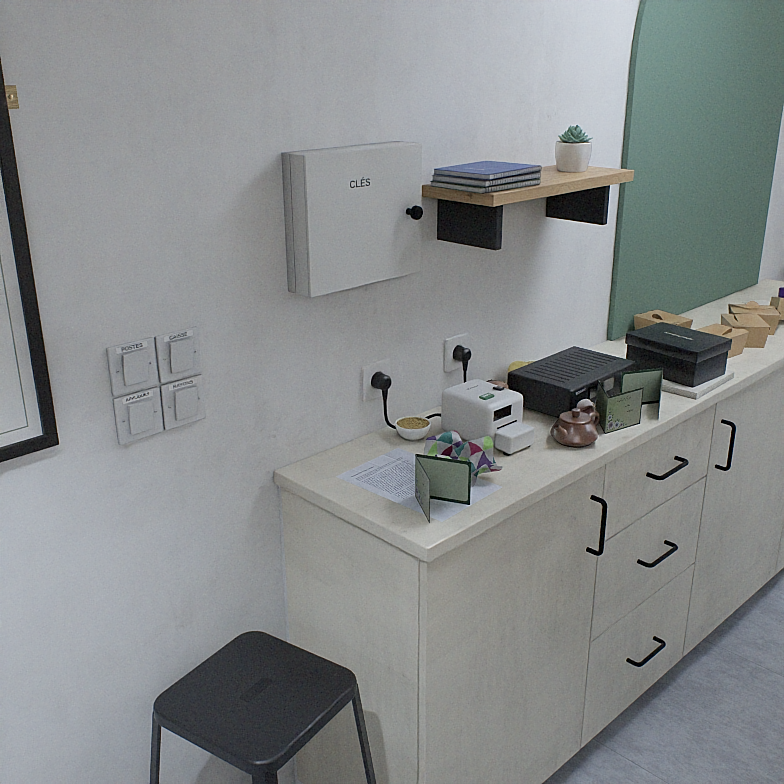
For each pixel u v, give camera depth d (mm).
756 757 2291
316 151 1641
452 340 2103
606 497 1963
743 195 2956
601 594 2067
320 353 1827
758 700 2491
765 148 2982
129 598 1646
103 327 1471
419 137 1869
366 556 1677
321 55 1640
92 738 1668
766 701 2487
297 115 1637
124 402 1524
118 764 1727
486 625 1748
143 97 1419
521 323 2293
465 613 1684
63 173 1359
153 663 1725
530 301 2296
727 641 2739
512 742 1945
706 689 2535
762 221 3111
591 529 1952
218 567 1780
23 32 1268
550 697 2018
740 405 2362
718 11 2548
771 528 2783
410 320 1993
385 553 1633
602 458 1881
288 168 1626
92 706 1649
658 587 2286
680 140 2581
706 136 2682
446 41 1854
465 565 1643
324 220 1653
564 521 1860
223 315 1634
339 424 1918
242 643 1690
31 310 1359
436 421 2048
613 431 1987
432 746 1721
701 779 2223
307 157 1588
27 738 1568
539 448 1907
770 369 2414
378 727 1798
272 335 1726
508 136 2070
